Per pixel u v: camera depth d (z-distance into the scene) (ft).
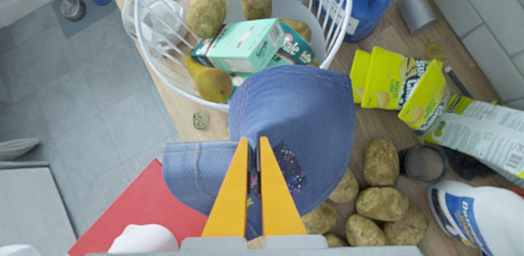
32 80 5.694
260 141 0.495
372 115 1.919
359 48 1.981
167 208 2.351
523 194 1.602
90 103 5.481
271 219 0.319
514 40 1.529
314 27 1.955
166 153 0.573
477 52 1.809
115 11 5.645
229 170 0.410
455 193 1.535
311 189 0.757
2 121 5.669
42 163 5.268
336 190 1.712
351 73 1.876
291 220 0.318
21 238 4.192
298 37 1.615
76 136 5.437
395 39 1.958
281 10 2.043
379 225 1.835
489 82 1.850
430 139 1.821
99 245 2.385
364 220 1.708
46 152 5.475
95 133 5.397
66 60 5.652
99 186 5.266
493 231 1.229
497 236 1.219
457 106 1.771
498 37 1.612
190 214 2.322
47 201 4.894
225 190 0.366
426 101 1.517
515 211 1.165
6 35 5.890
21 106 5.656
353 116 0.977
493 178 1.787
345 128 0.891
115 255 0.208
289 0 1.959
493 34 1.637
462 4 1.727
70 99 5.543
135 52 5.490
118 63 5.507
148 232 2.223
